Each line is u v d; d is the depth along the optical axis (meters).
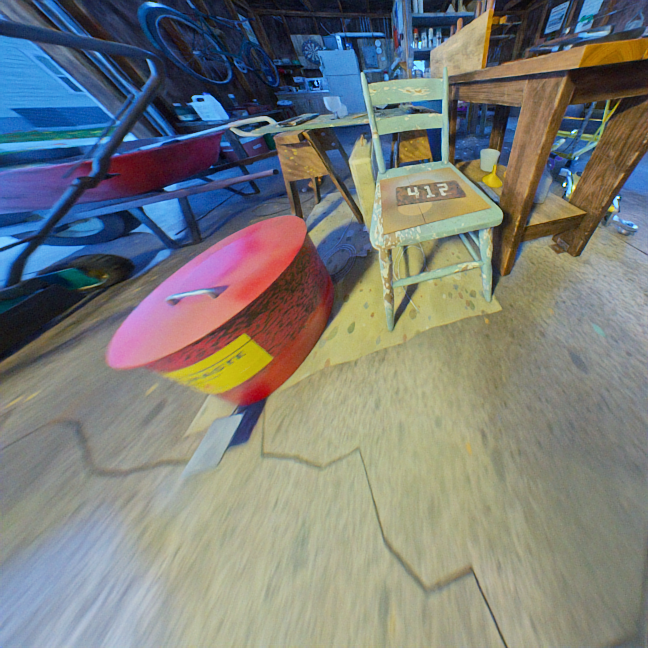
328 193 1.304
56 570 0.379
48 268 0.726
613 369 0.477
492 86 0.552
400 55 2.087
